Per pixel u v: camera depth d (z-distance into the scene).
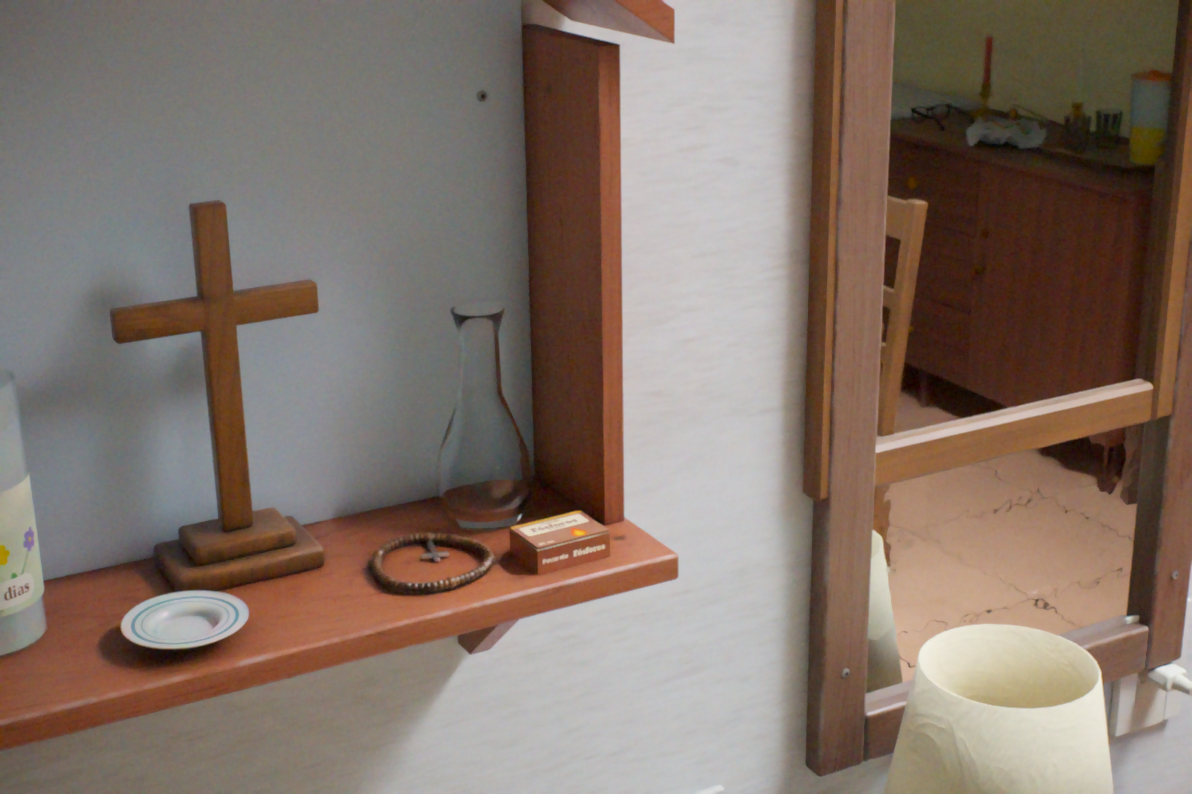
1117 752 1.589
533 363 1.150
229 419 1.013
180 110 0.991
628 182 1.164
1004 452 1.377
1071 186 1.342
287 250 1.046
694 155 1.183
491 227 1.108
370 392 1.101
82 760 1.094
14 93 0.945
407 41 1.045
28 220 0.968
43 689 0.908
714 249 1.213
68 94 0.958
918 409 1.333
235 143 1.012
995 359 1.357
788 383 1.280
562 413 1.124
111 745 1.101
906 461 1.329
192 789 1.138
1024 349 1.369
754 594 1.323
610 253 1.041
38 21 0.940
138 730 1.107
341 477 1.108
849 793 1.436
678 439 1.246
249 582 1.024
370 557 1.058
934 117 1.258
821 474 1.291
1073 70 1.309
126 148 0.982
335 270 1.065
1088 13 1.300
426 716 1.210
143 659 0.938
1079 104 1.322
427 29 1.049
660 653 1.295
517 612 1.011
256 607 0.996
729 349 1.245
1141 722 1.578
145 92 0.978
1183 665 1.583
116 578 1.035
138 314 0.969
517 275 1.128
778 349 1.266
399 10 1.037
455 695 1.217
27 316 0.983
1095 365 1.412
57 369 1.000
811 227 1.240
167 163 0.996
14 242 0.968
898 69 1.230
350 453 1.107
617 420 1.079
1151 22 1.333
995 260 1.327
